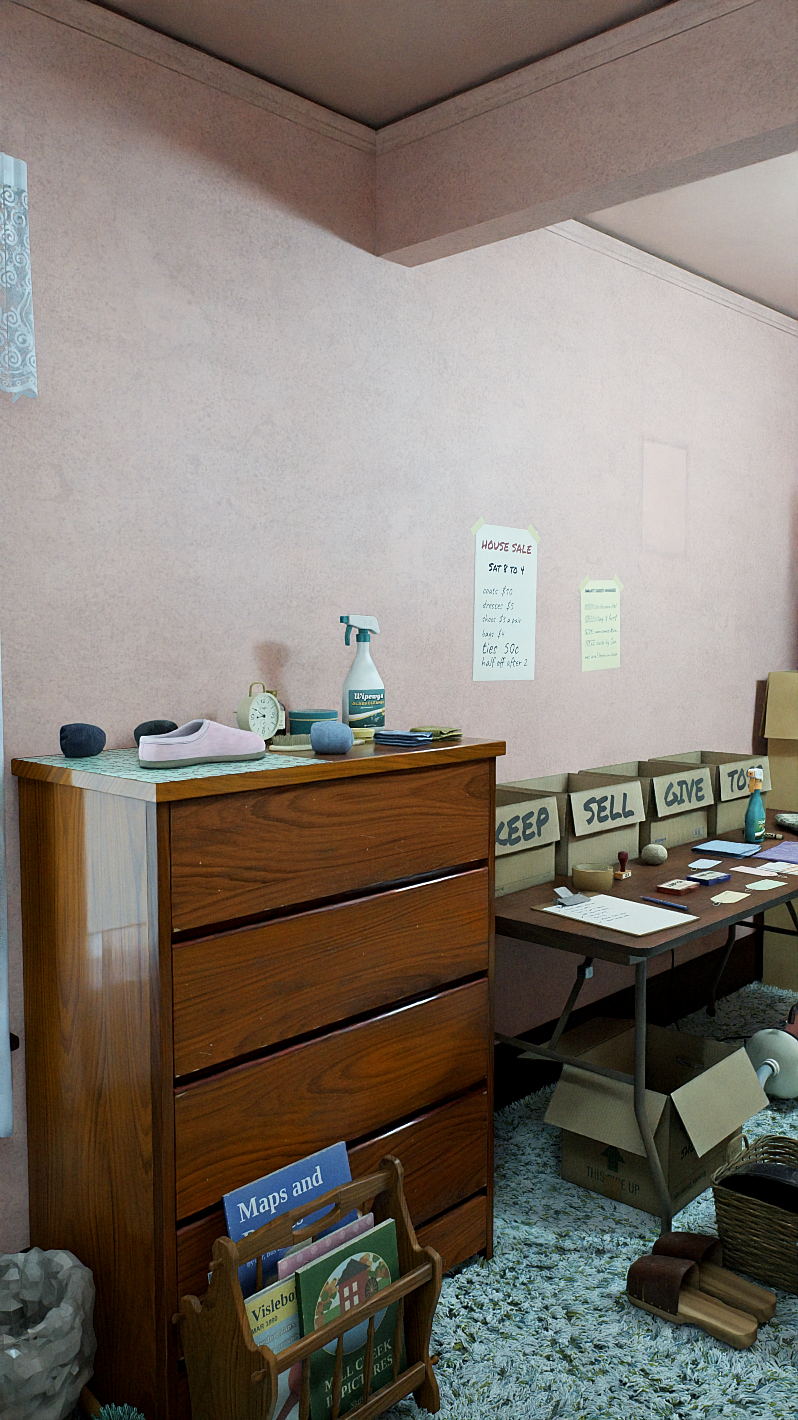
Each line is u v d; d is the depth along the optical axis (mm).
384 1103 2193
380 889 2195
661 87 2176
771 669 4392
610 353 3477
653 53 2184
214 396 2399
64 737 2080
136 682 2293
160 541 2318
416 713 2912
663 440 3727
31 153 2073
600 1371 2107
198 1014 1854
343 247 2647
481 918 2384
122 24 2170
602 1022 3125
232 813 1885
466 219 2527
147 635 2307
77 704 2198
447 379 2936
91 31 2142
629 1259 2483
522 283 3144
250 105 2430
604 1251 2522
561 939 2496
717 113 2099
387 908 2172
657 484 3714
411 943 2227
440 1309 2294
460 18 2208
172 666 2355
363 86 2487
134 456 2264
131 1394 1922
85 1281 1845
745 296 4065
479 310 3015
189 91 2316
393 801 2169
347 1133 2122
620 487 3554
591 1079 2734
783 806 4236
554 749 3364
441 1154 2327
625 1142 2592
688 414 3837
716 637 4057
